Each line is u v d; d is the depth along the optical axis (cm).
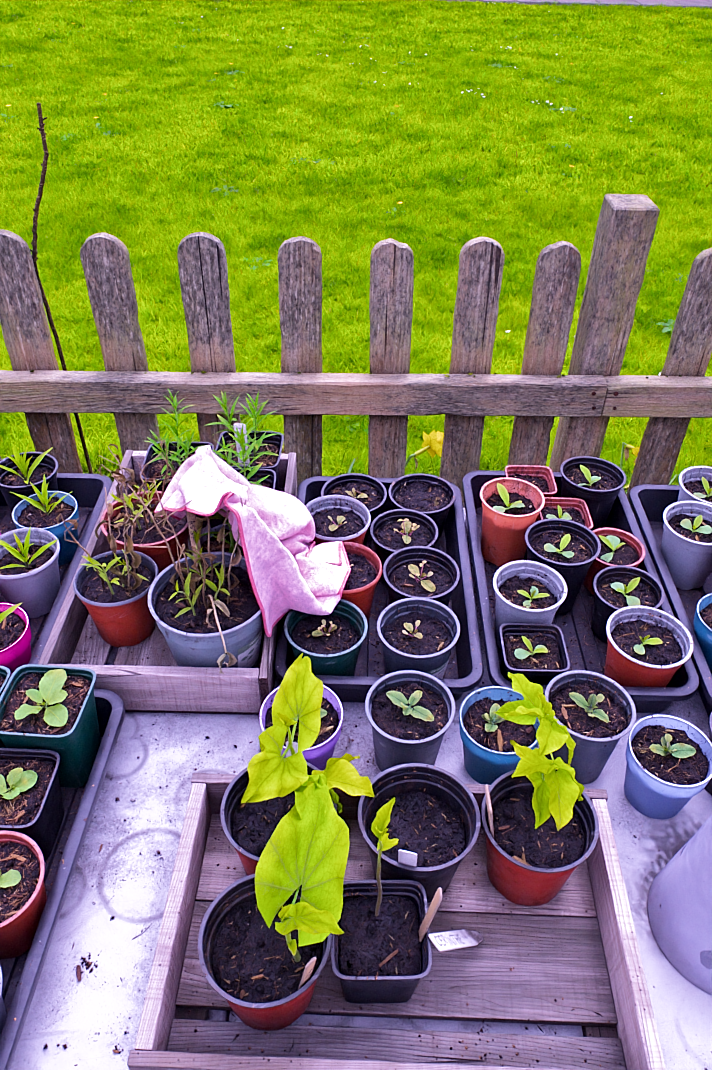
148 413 146.4
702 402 146.4
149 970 68.5
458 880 73.1
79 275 367.6
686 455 262.8
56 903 67.0
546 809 63.5
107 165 501.0
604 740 76.4
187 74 733.1
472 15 1041.5
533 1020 64.3
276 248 393.6
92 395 143.7
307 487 113.8
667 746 78.9
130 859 76.2
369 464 158.6
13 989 67.0
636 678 87.4
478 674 87.5
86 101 637.0
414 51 835.1
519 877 67.3
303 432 153.8
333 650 88.6
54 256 381.2
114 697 83.7
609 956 67.1
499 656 96.6
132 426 152.3
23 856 68.5
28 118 595.1
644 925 72.3
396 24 980.1
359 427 272.4
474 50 848.1
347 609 91.6
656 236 415.4
